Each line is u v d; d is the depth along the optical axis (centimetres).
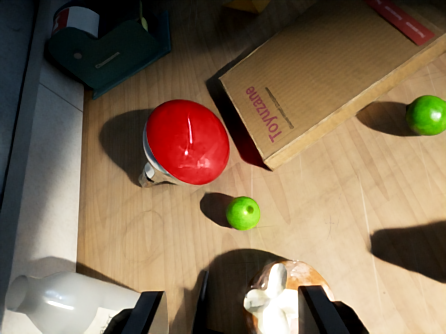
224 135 54.0
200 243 53.4
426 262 37.9
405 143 44.3
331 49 52.8
